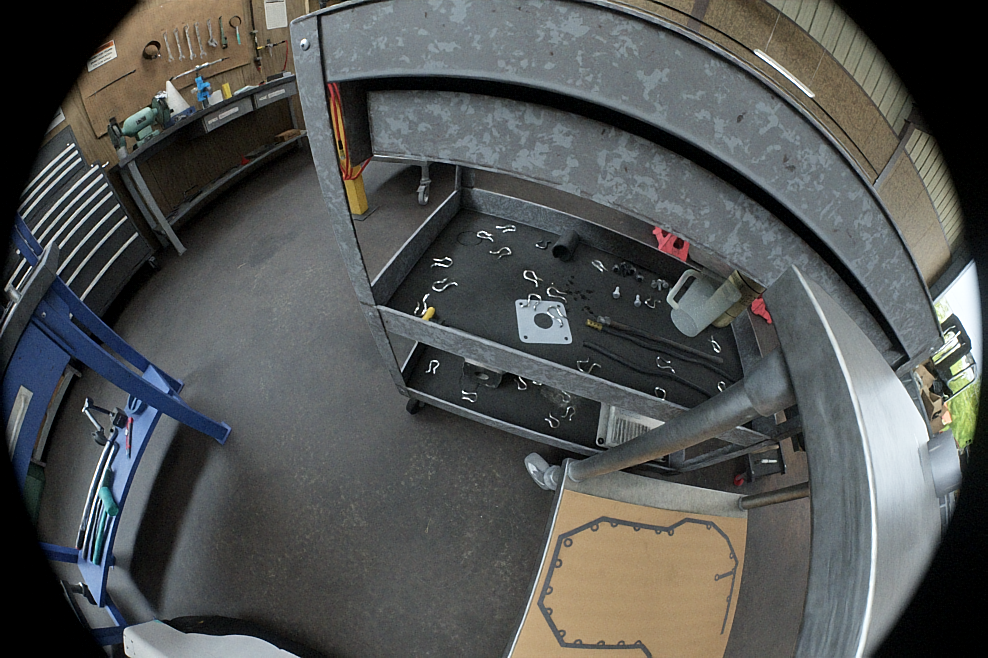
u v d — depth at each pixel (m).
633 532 0.486
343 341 1.005
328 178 0.243
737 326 0.610
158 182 0.967
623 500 0.531
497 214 0.733
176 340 0.868
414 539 0.678
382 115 0.199
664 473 0.708
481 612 0.574
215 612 0.357
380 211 1.510
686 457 0.891
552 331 0.534
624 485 0.550
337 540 0.634
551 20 0.094
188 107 0.782
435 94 0.175
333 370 0.935
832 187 0.083
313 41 0.113
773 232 0.160
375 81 0.194
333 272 1.198
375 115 0.199
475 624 0.550
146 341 0.819
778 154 0.098
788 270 0.124
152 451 0.576
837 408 0.070
